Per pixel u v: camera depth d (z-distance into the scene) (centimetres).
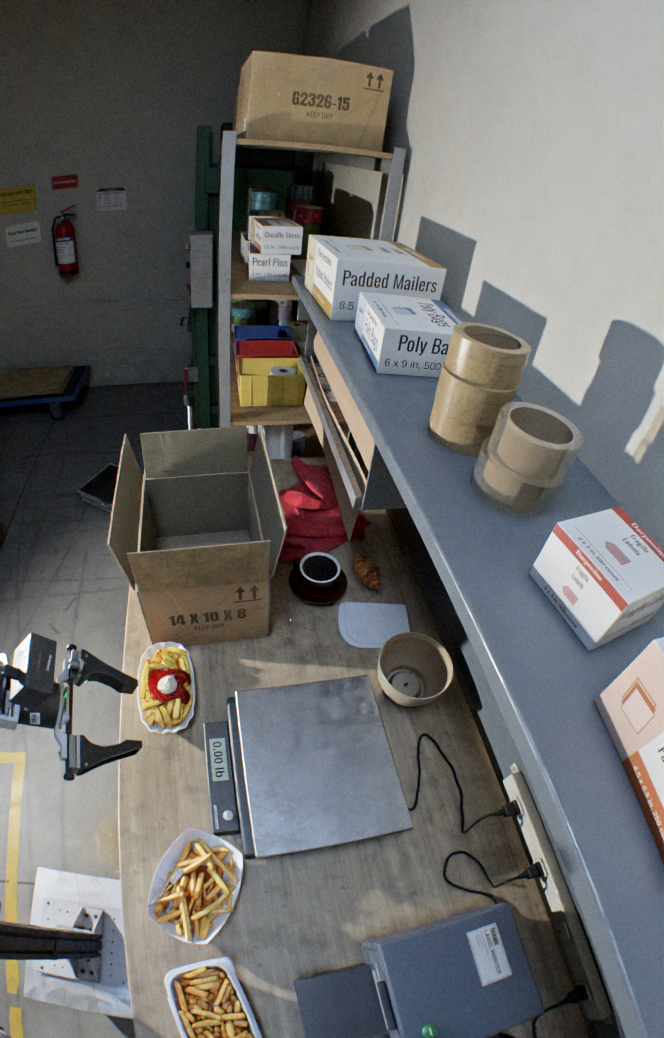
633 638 39.8
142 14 188.5
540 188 64.9
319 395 114.7
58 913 83.8
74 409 338.6
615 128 46.2
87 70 206.1
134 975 53.2
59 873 92.3
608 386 59.0
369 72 95.3
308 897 68.1
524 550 47.4
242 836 71.7
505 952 50.9
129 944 57.1
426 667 103.1
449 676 94.8
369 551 133.1
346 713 90.4
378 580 122.2
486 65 68.9
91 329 335.2
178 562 83.5
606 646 38.9
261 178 209.0
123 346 351.7
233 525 130.6
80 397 352.8
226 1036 45.8
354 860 73.8
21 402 300.9
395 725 95.2
